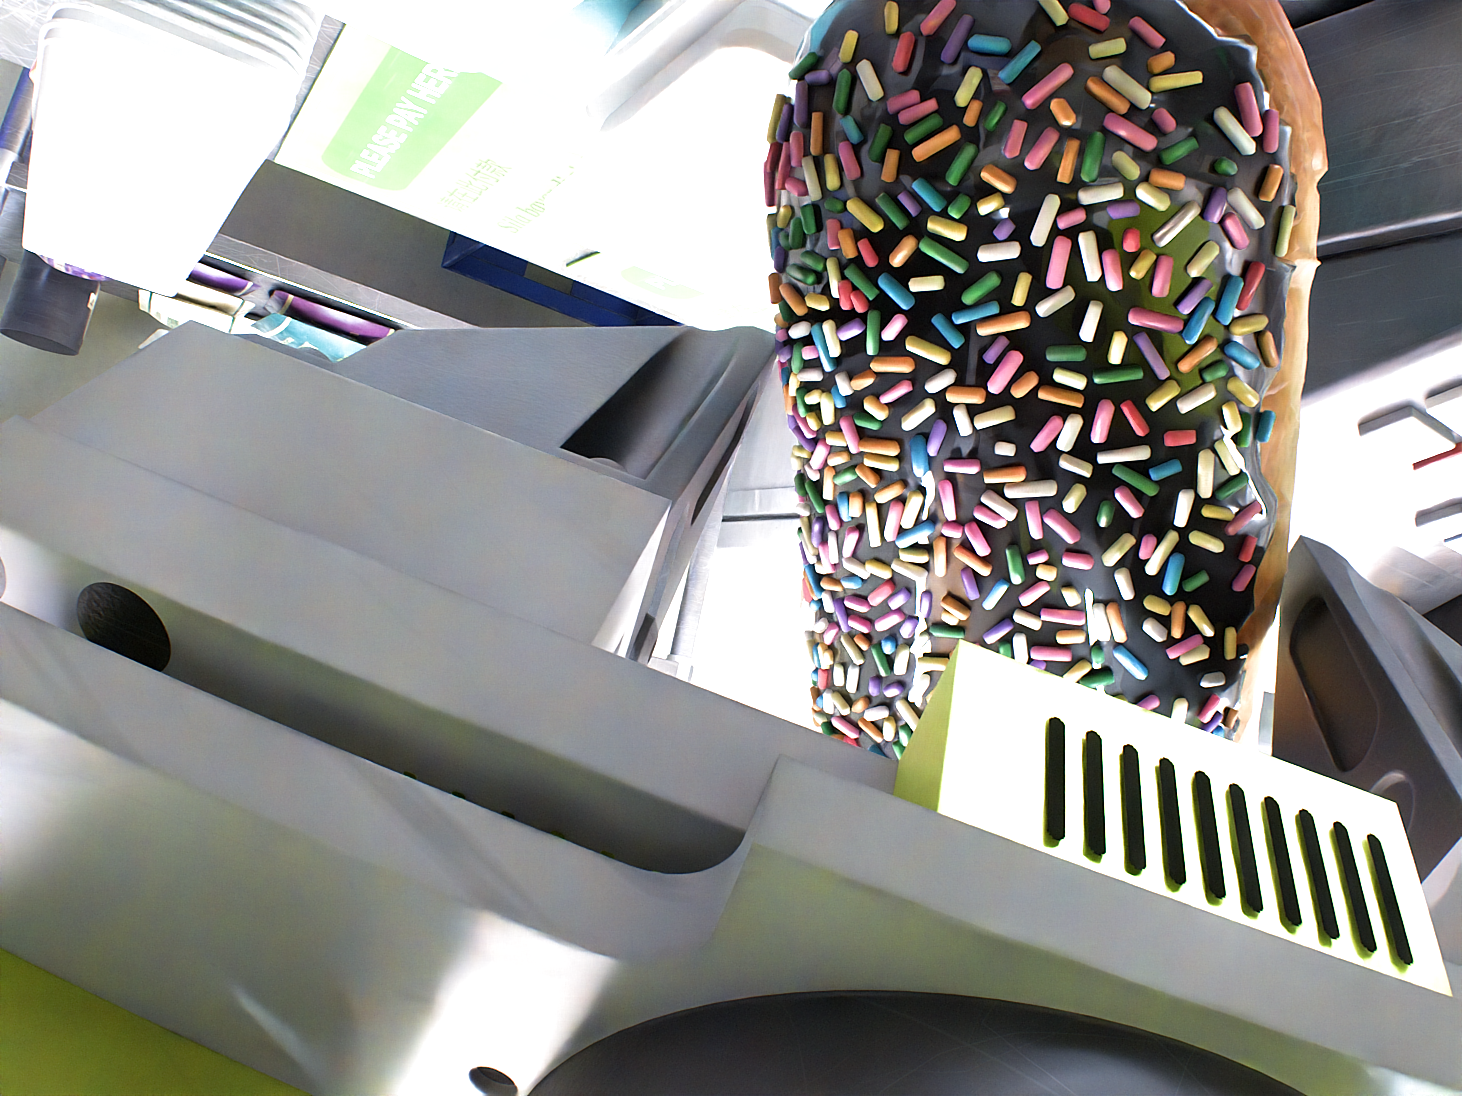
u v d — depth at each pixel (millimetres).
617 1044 60
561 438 101
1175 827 61
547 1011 62
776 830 53
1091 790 61
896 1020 54
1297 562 146
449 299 2314
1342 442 446
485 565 81
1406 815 103
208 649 69
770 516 2256
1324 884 60
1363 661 120
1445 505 491
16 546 69
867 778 73
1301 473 471
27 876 68
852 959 55
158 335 1817
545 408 106
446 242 2312
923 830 56
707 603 2614
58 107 512
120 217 543
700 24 459
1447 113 389
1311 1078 53
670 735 71
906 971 55
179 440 82
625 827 69
